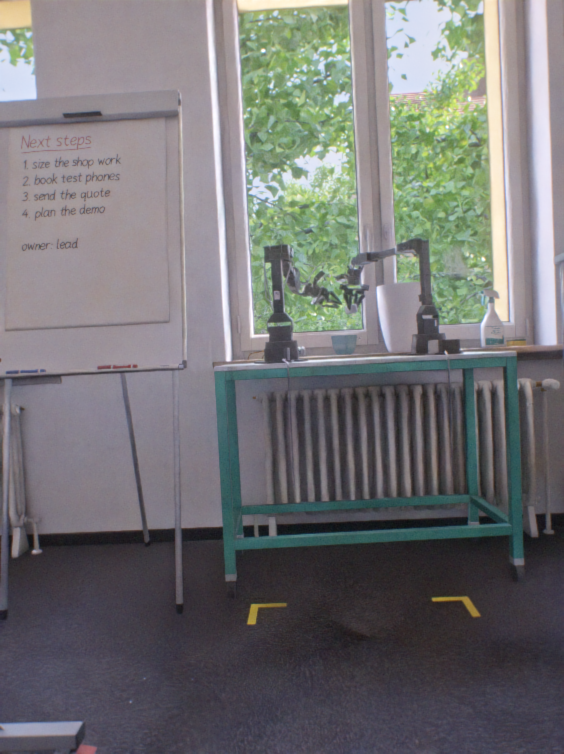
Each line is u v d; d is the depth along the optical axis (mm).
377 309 2847
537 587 1974
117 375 2661
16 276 2043
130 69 2603
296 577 2171
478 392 2517
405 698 1384
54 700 1450
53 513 2697
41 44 2612
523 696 1368
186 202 2618
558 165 2558
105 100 2089
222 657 1617
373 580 2106
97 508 2689
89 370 1916
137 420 2666
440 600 1909
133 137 2095
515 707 1328
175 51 2593
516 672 1470
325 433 2507
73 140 2103
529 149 2778
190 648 1676
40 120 2094
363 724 1295
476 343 2838
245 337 2852
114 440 2673
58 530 2699
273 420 2645
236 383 2644
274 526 2546
